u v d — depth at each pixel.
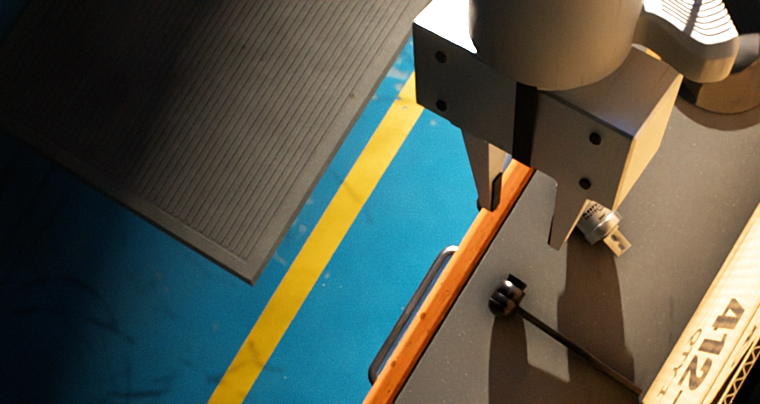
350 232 1.432
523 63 0.353
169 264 1.400
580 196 0.452
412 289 1.444
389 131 1.438
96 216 1.386
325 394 1.430
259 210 1.413
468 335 0.606
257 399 1.417
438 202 1.448
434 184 1.447
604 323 0.617
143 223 1.395
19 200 1.372
